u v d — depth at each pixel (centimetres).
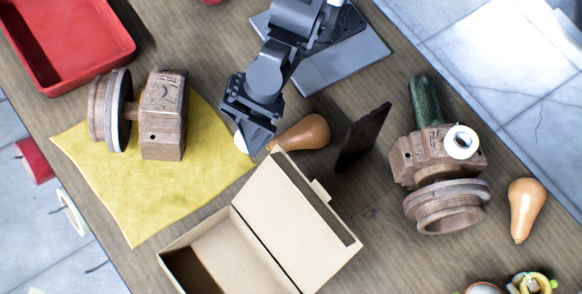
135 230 111.7
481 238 118.0
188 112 120.8
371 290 111.6
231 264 110.7
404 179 115.6
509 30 255.8
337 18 120.2
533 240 118.9
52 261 197.0
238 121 102.9
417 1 257.4
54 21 128.7
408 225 117.6
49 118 119.5
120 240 110.8
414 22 252.6
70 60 125.1
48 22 128.4
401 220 117.9
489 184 123.1
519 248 117.9
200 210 114.7
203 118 122.8
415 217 114.7
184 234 105.6
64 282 194.7
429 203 107.8
